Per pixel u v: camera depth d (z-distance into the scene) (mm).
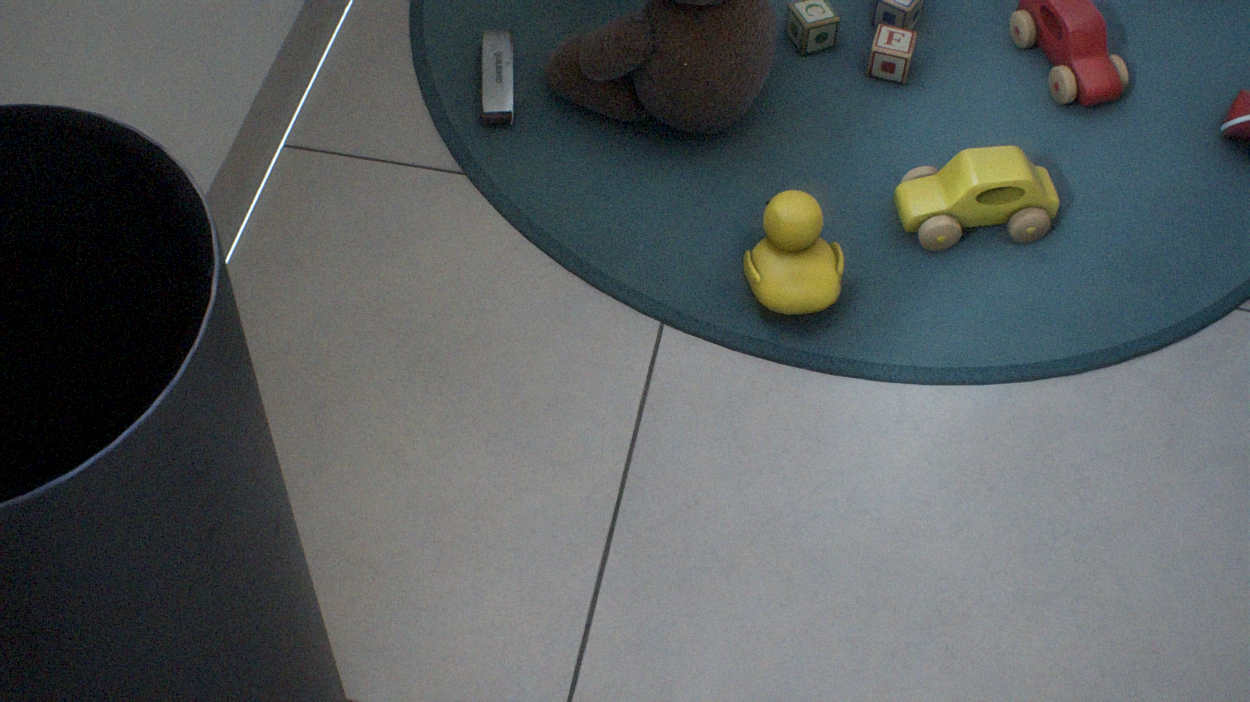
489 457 1099
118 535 554
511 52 1308
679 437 1113
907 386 1143
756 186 1250
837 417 1126
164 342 737
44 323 729
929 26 1372
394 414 1119
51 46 859
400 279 1193
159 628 610
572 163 1261
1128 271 1207
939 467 1102
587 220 1225
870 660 1011
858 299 1183
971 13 1384
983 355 1154
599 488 1086
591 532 1065
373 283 1191
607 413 1124
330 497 1077
